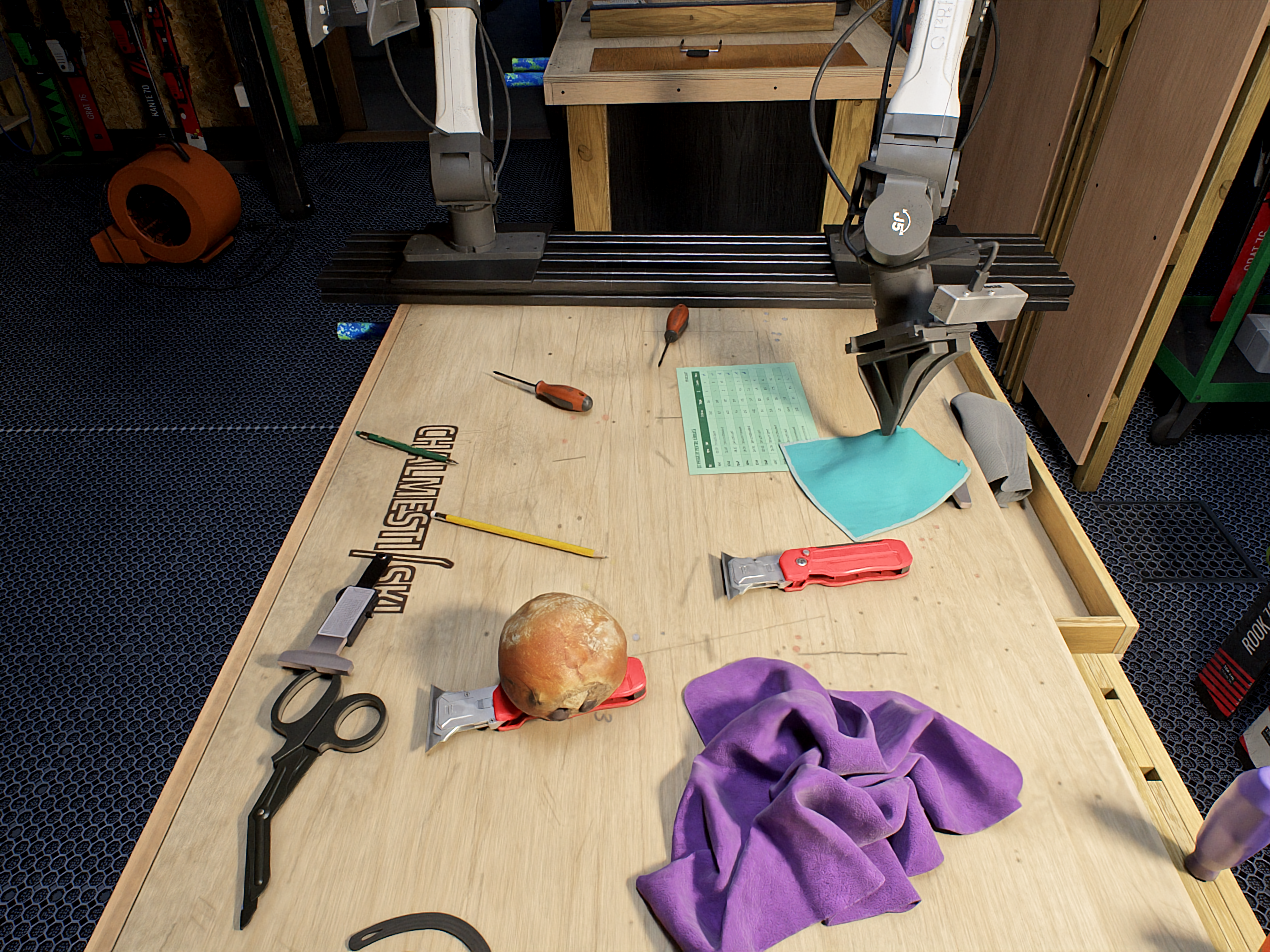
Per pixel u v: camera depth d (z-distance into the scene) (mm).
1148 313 1790
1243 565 1892
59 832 1464
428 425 945
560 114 4278
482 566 770
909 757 577
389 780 604
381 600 740
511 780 602
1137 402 2391
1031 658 675
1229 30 1471
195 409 2481
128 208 3165
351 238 1255
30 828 1470
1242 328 2216
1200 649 1711
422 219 3550
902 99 768
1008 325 2430
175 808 592
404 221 3542
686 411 954
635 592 741
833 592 735
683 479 861
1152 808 583
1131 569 1891
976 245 691
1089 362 1954
